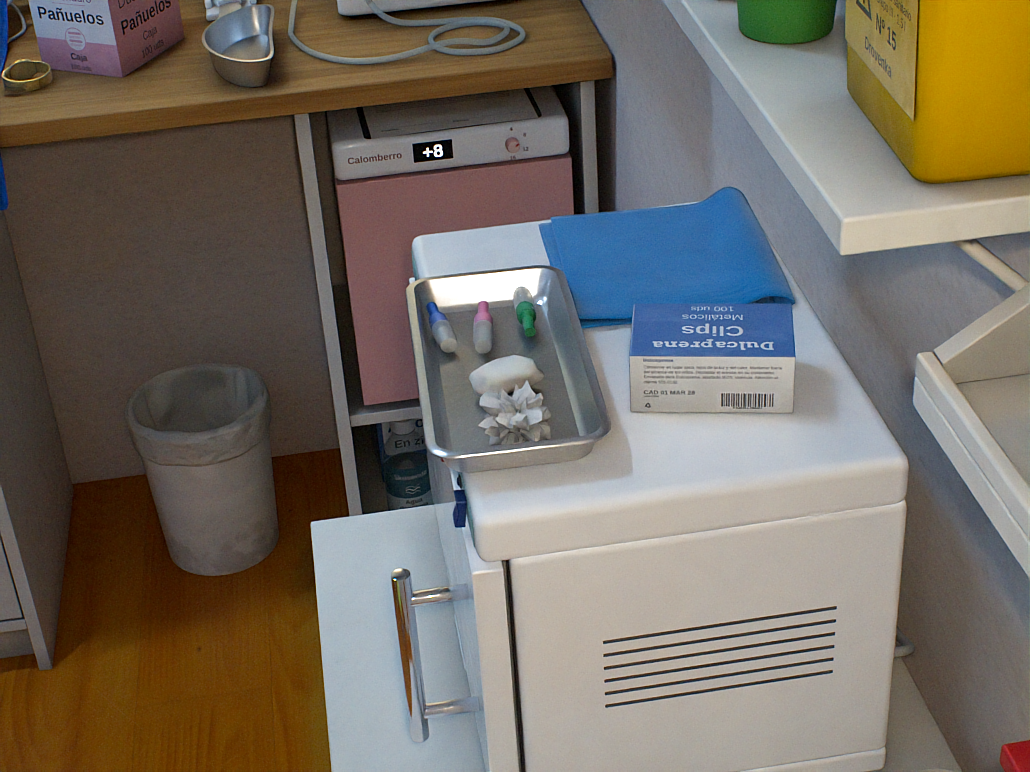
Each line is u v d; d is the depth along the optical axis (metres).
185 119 1.947
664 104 1.753
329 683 1.155
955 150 0.697
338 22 2.141
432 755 1.090
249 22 2.105
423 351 1.003
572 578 0.922
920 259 1.052
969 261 0.972
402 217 2.095
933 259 1.030
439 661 1.167
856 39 0.761
